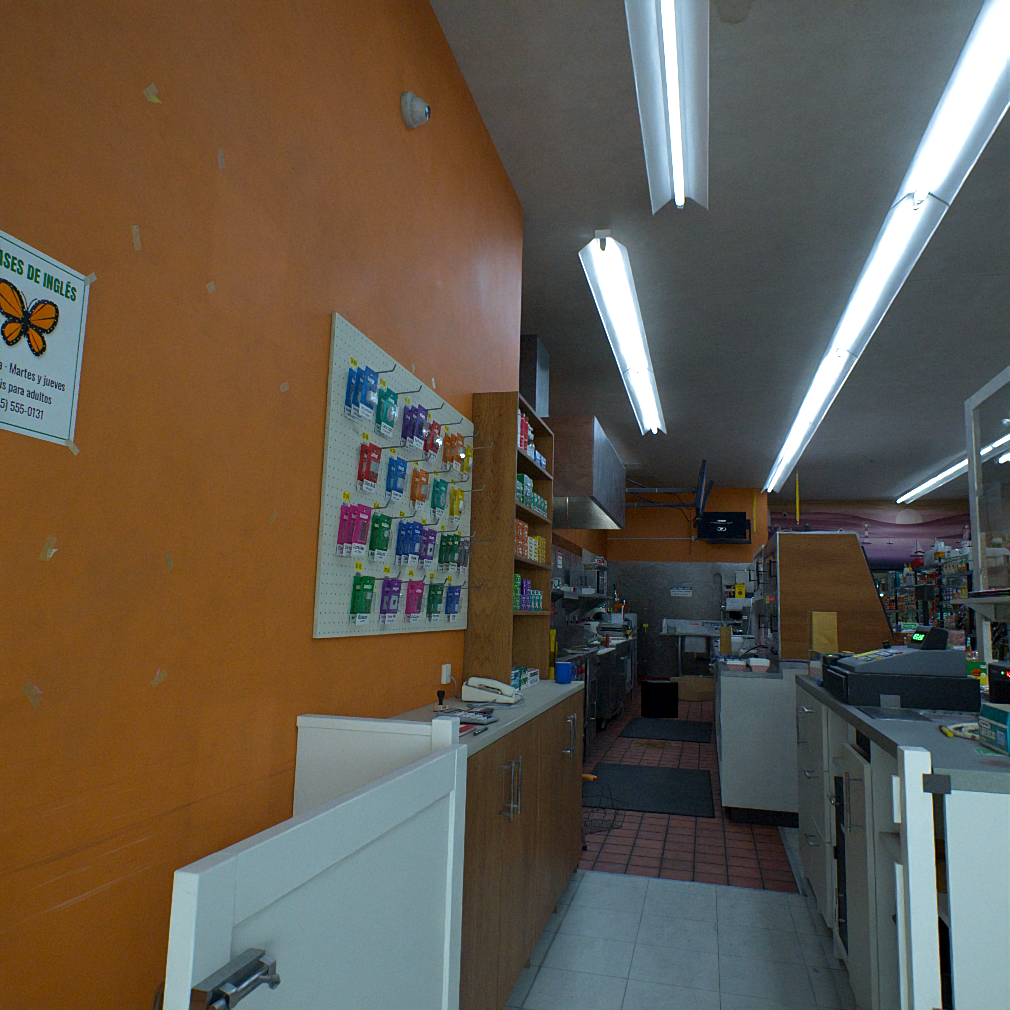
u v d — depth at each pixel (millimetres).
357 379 2144
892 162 3794
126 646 1347
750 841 4371
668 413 8687
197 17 1548
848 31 2955
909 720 2257
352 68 2232
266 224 1787
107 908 1301
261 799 1753
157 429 1427
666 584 13730
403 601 2544
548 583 3979
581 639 6706
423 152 2794
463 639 3218
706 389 7716
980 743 1875
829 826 2976
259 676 1748
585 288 5379
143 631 1388
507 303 3974
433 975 1598
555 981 2656
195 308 1536
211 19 1592
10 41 1130
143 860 1385
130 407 1360
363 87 2303
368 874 1322
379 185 2412
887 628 4696
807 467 11599
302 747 1896
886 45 3022
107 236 1311
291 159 1898
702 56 2953
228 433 1640
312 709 1982
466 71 3234
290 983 1089
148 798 1398
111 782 1312
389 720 1872
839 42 3013
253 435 1730
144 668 1390
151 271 1414
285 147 1871
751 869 3884
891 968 2139
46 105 1191
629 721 8999
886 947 2149
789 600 4853
